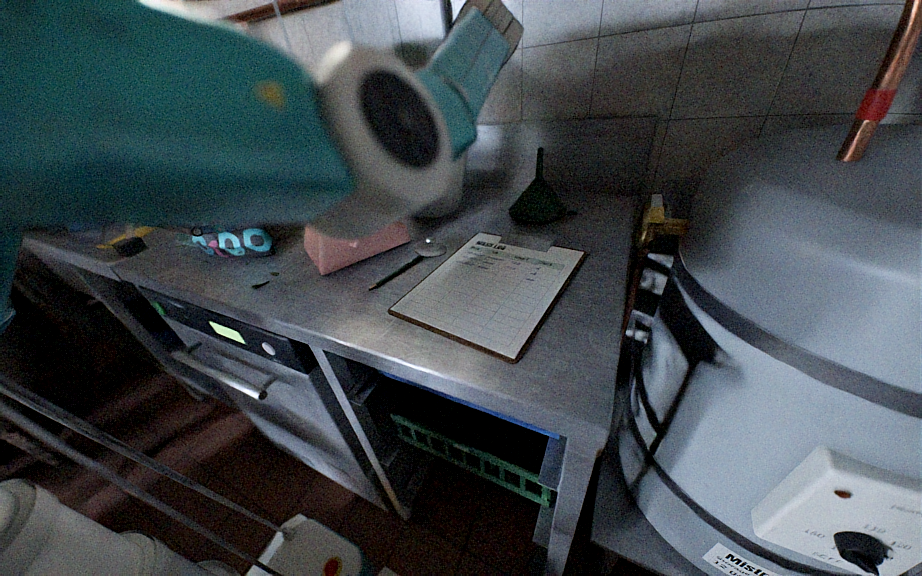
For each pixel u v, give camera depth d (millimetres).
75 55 101
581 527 1006
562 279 523
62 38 100
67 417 343
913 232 276
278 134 143
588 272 537
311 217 201
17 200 109
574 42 652
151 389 1726
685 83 613
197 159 122
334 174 162
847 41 499
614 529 734
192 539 1127
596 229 646
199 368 778
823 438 376
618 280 510
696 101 621
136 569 432
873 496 349
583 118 719
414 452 1147
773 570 531
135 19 114
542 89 722
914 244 273
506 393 374
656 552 693
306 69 160
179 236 864
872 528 373
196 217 159
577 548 968
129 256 404
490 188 904
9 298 424
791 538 441
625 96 664
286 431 1025
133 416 1596
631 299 615
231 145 128
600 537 726
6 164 93
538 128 762
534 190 700
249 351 723
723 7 540
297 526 895
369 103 171
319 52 915
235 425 1475
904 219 286
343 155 166
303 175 152
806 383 365
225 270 715
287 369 681
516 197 830
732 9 536
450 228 738
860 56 501
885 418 326
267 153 138
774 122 589
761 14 525
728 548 565
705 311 452
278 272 677
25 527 326
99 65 105
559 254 583
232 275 692
